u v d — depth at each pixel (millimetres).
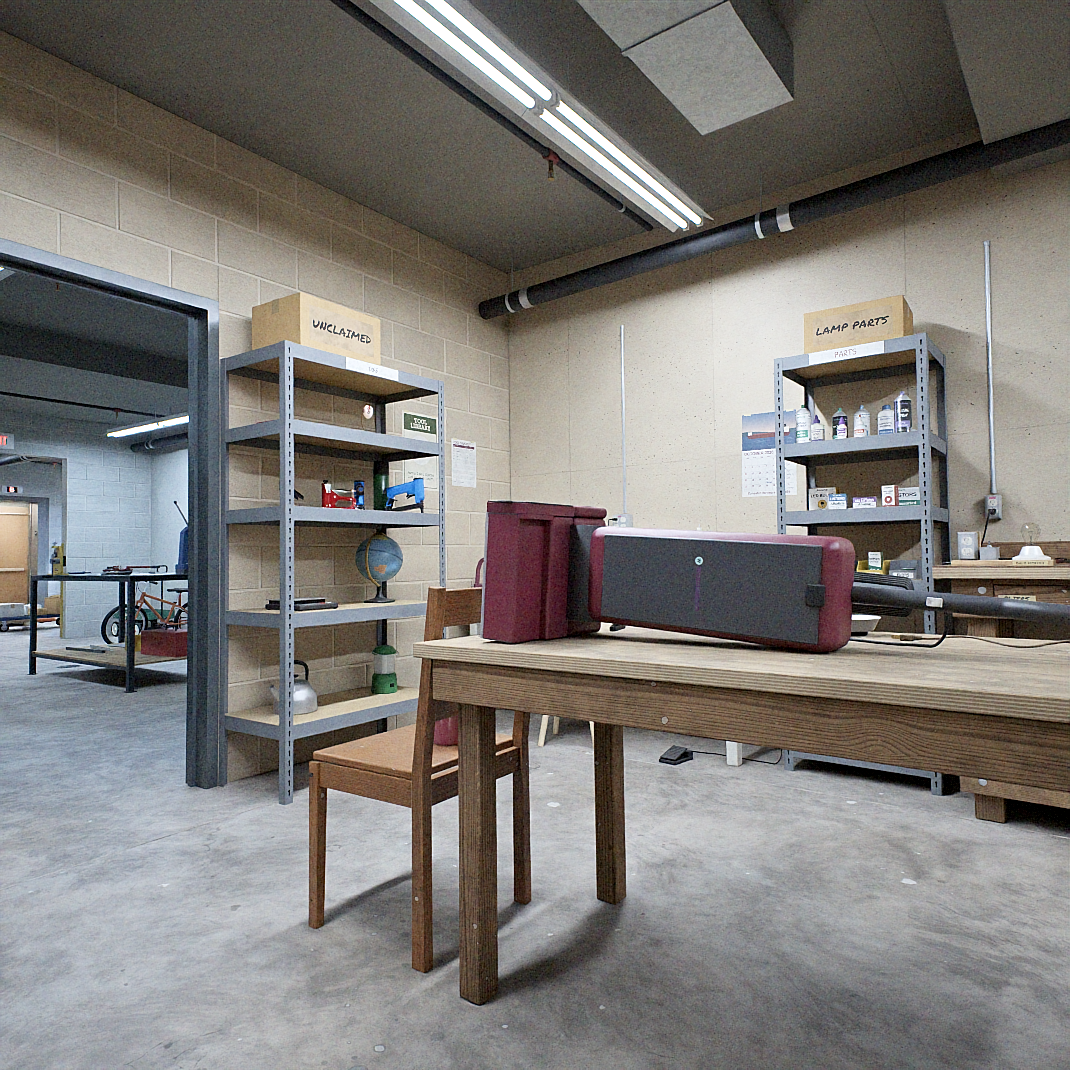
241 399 3370
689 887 2173
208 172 3289
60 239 2816
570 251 4601
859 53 2858
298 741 3549
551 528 1694
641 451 4323
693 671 1287
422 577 4229
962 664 1281
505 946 1859
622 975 1728
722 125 2891
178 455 10172
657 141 3412
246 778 3324
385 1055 1469
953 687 1064
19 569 15453
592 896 2122
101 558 10037
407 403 4181
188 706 3277
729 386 4016
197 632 3250
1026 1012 1597
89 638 9709
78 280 2918
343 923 1991
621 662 1372
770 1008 1603
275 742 3451
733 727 1254
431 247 4378
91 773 3464
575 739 3926
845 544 1435
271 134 3327
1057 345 3175
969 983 1699
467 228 4266
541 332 4771
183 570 6019
